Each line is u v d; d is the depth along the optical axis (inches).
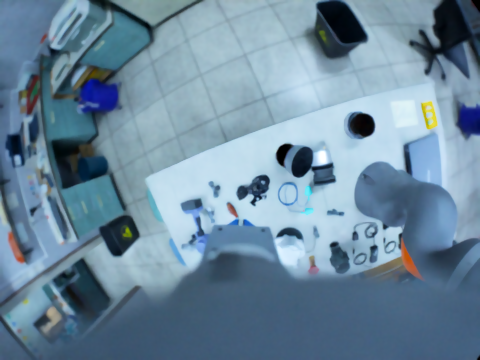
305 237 29.79
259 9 44.06
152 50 55.77
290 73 48.70
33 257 40.75
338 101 47.35
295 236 29.04
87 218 54.59
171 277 81.43
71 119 54.41
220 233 7.88
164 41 53.91
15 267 30.29
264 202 29.94
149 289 89.86
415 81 36.32
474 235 35.16
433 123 18.45
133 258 85.34
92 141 73.23
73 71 48.61
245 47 49.33
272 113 53.31
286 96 50.95
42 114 40.31
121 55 50.51
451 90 29.62
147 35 50.44
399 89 19.50
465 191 36.15
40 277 42.65
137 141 66.63
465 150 32.89
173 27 51.67
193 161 31.01
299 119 25.48
